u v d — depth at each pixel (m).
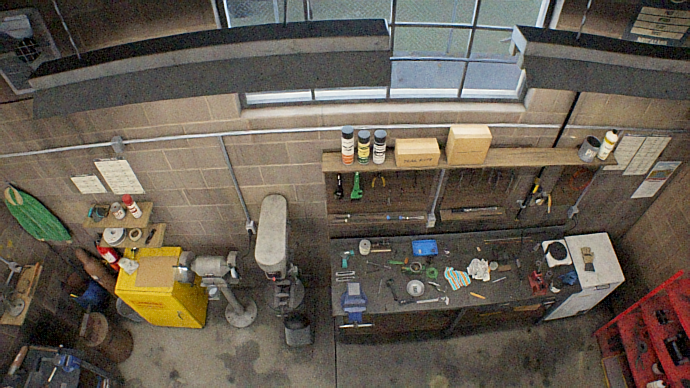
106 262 3.457
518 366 3.349
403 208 2.872
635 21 1.621
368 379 3.361
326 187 2.645
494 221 3.111
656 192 2.901
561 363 3.316
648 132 2.292
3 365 2.497
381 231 3.149
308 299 3.832
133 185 2.573
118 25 1.606
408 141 2.225
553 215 3.090
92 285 3.500
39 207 2.615
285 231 2.511
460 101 2.214
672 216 2.765
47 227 2.850
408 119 2.213
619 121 2.218
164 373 3.346
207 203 2.776
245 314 3.726
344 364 3.456
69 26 1.555
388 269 3.093
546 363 3.336
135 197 2.687
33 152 2.201
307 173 2.556
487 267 2.998
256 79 1.068
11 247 2.708
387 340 3.596
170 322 3.486
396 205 2.839
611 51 1.040
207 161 2.423
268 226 2.534
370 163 2.271
